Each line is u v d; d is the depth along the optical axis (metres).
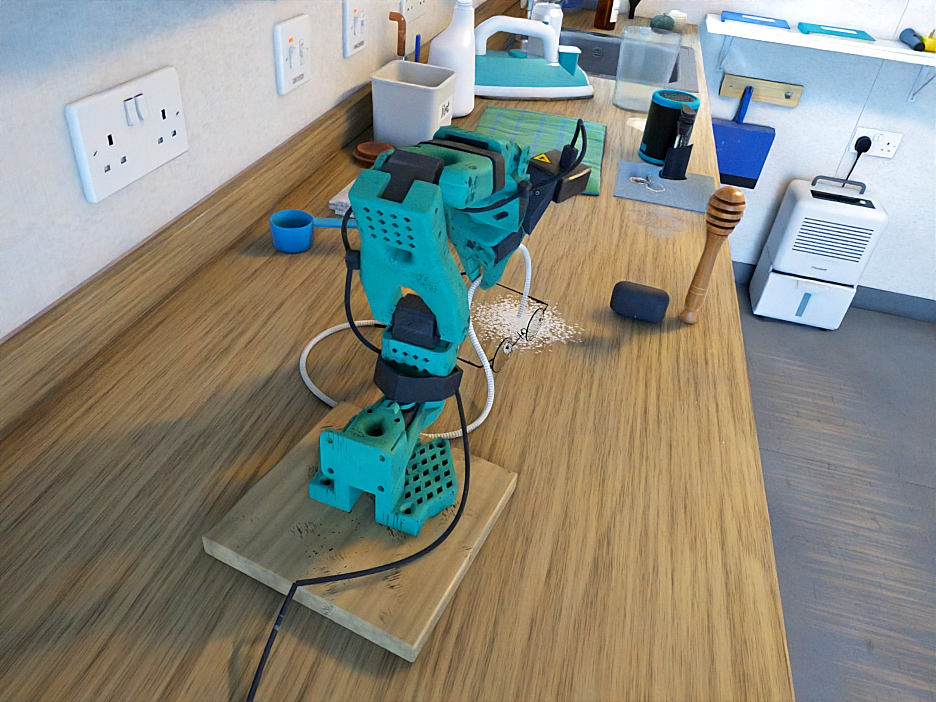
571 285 0.823
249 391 0.616
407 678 0.419
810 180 2.486
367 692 0.410
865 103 2.311
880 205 2.306
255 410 0.597
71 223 0.592
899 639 1.514
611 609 0.472
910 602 1.597
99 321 0.627
